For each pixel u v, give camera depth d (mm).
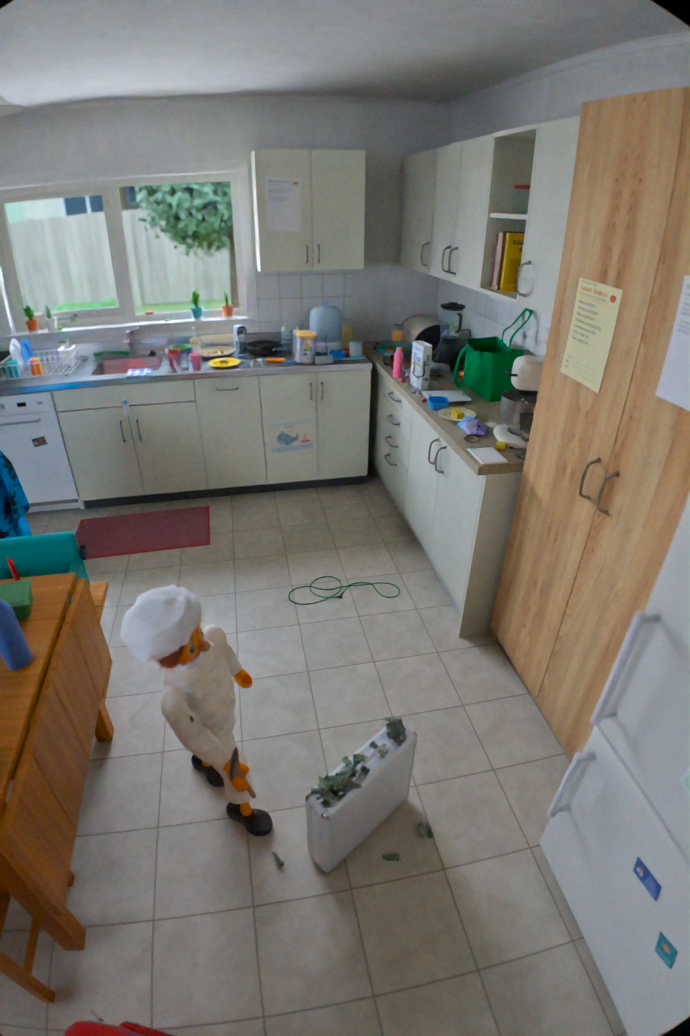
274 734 2019
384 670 2298
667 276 1187
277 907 1481
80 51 1764
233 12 1526
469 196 2408
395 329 3431
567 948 1351
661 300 1219
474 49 1925
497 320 2919
